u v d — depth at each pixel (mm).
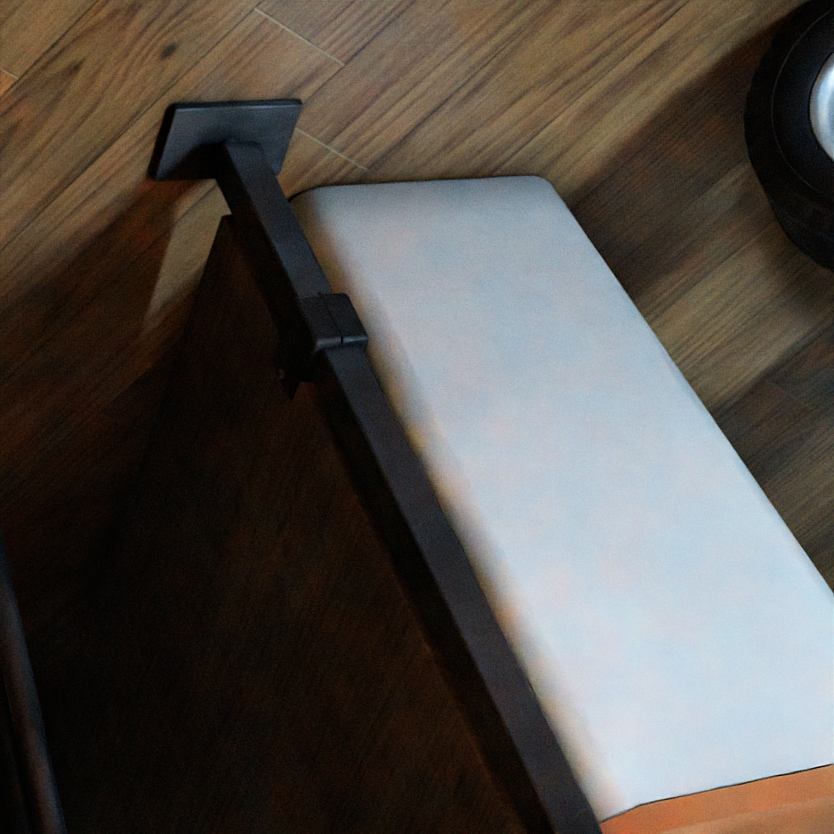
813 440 2327
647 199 1909
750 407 2230
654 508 1588
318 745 1570
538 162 1817
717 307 2073
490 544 1519
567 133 1803
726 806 1412
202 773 1762
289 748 1613
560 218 1790
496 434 1595
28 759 1422
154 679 1833
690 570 1555
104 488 1925
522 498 1557
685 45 1777
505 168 1807
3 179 1603
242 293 1608
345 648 1518
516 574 1505
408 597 1439
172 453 1752
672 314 2054
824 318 2158
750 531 1600
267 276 1581
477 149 1776
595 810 1396
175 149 1636
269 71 1623
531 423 1613
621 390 1666
